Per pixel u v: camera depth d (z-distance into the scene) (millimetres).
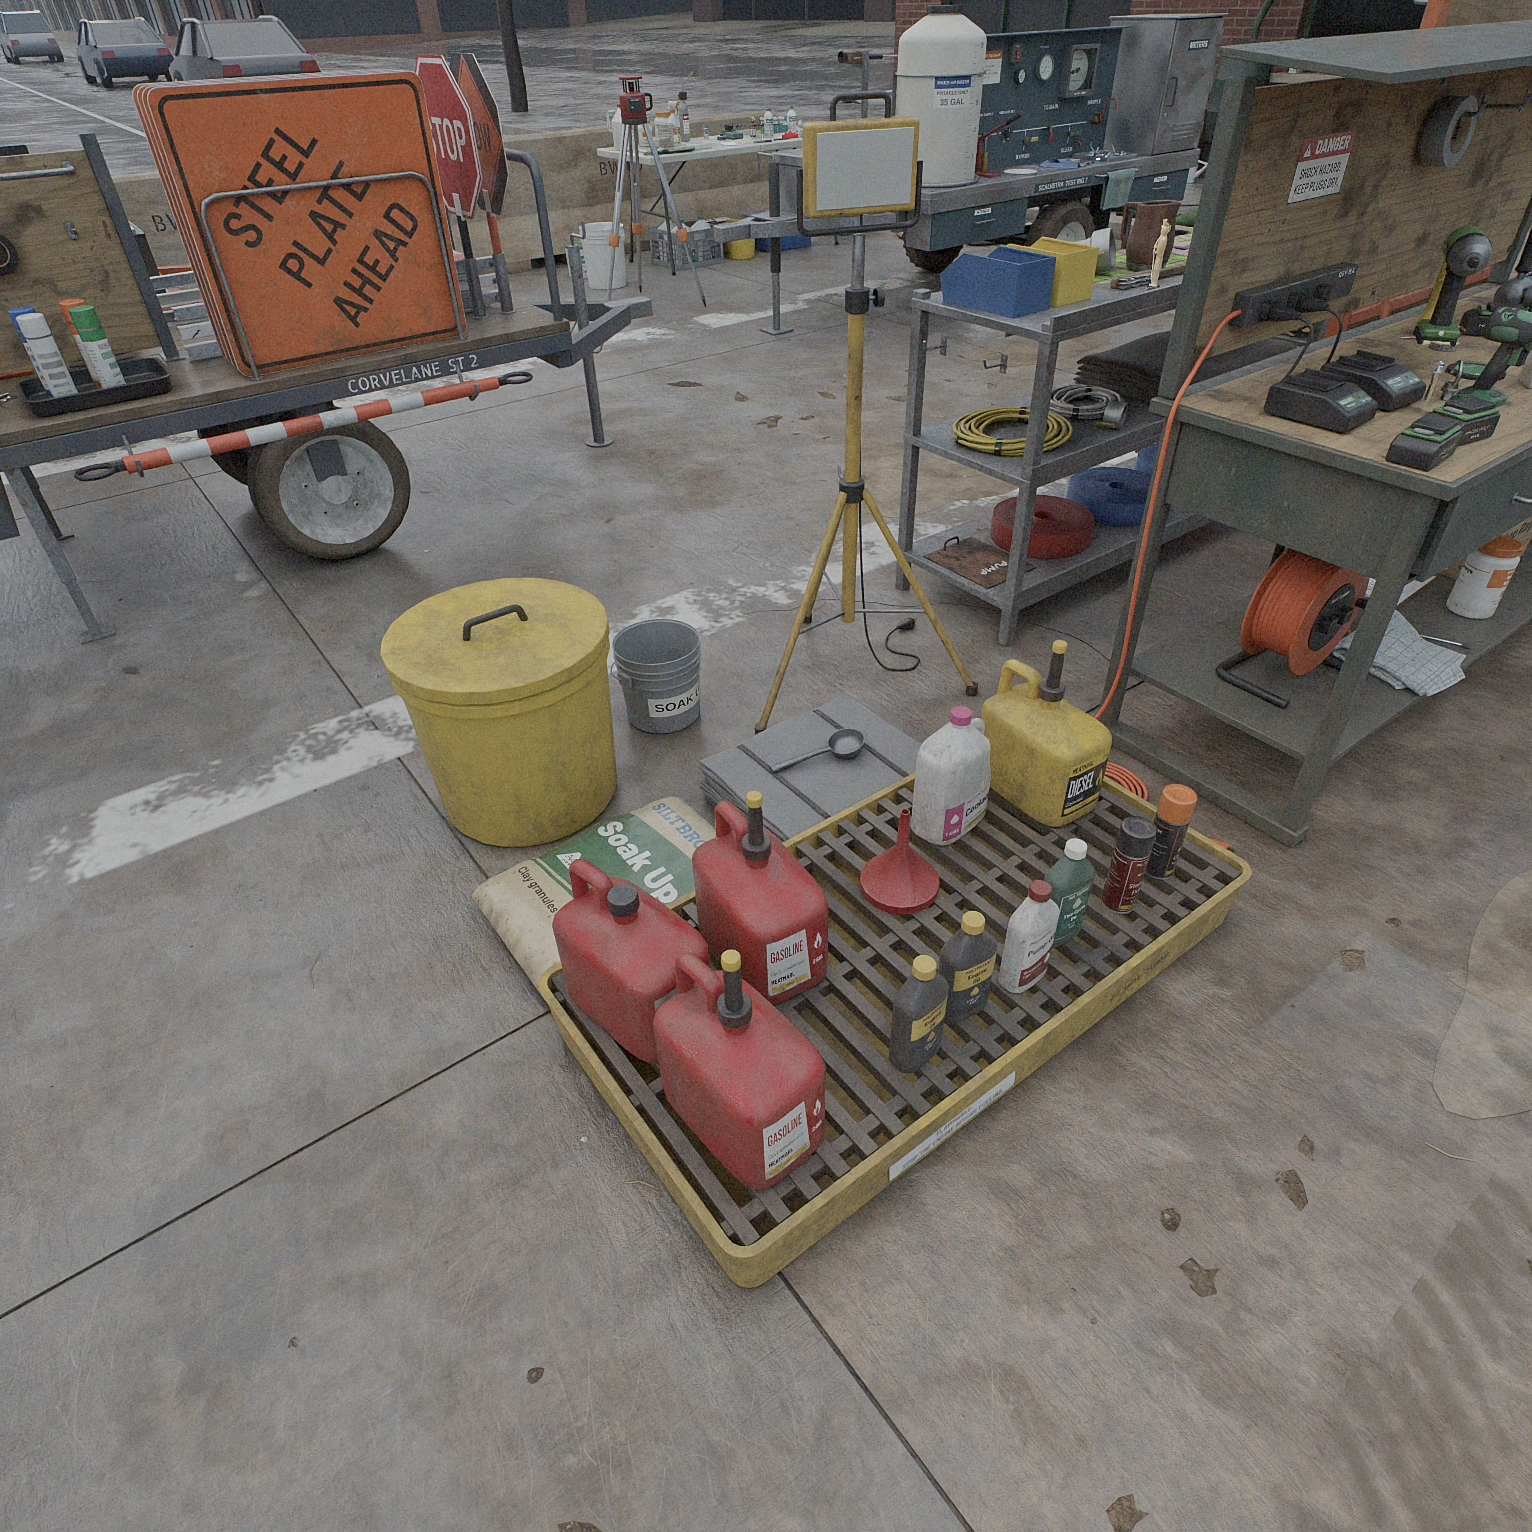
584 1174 1669
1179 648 2544
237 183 2816
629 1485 1319
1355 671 1976
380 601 3289
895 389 4896
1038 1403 1383
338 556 3494
